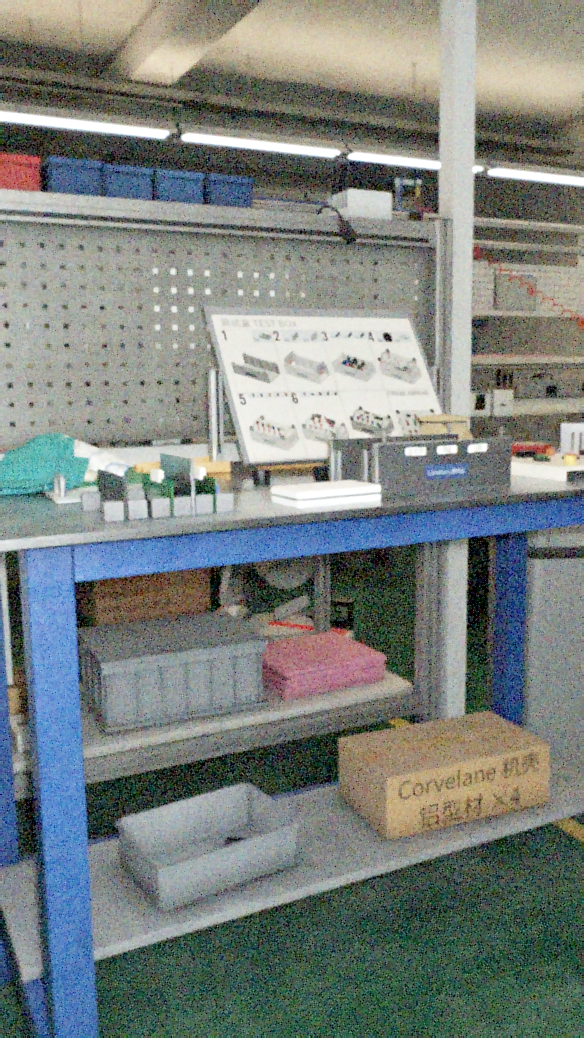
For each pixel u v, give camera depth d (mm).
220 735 2071
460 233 2122
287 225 1953
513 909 1745
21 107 5299
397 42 6069
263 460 1496
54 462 1358
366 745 1732
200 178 1899
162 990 1528
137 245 1808
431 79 6832
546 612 2164
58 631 974
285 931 1686
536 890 1809
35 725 981
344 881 1498
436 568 2257
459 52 2055
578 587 2159
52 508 1112
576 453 1553
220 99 6229
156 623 2307
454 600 2259
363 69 6589
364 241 2044
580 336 8077
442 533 1190
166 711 2085
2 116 5317
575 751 2225
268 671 2303
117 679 2027
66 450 1385
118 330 1813
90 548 978
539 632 2171
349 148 6285
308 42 6044
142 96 6033
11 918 1391
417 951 1622
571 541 2140
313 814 1708
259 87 6959
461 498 1147
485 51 6261
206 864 1427
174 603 3934
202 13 4930
